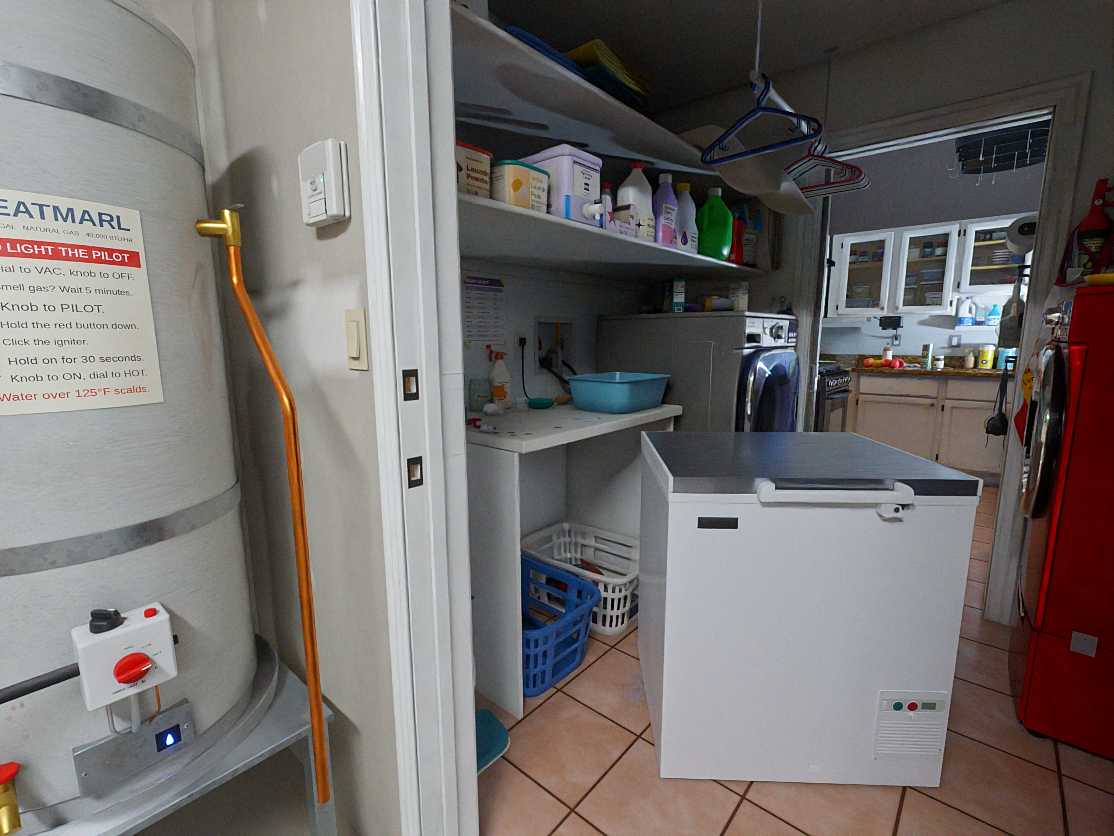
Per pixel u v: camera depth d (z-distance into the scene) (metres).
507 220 1.349
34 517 0.737
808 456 1.470
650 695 1.608
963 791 1.367
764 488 1.228
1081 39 1.817
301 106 0.991
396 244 0.863
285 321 1.159
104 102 0.747
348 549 1.099
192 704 0.917
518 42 1.217
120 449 0.796
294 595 1.336
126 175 0.779
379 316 0.884
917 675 1.322
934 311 4.372
